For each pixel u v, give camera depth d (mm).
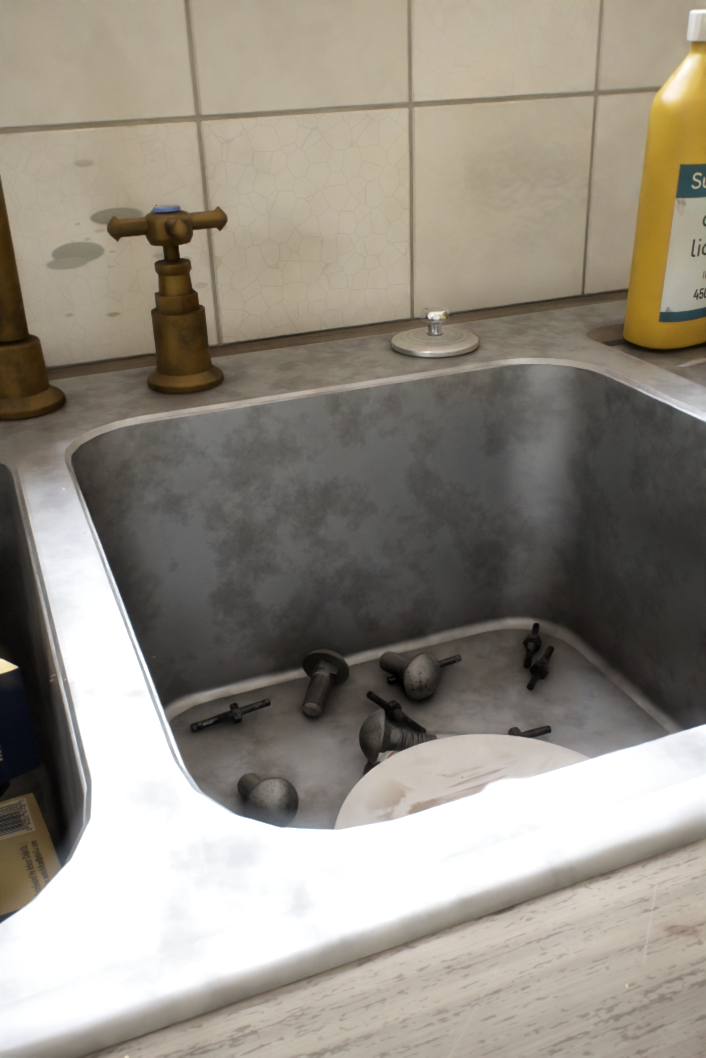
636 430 606
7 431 565
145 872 258
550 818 270
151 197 659
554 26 713
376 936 236
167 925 242
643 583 620
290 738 614
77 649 356
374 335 715
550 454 675
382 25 670
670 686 608
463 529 687
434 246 746
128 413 586
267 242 699
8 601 569
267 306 718
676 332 669
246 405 600
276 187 686
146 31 620
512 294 786
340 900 246
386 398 632
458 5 683
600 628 671
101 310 676
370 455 641
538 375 659
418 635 703
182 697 649
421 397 640
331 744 607
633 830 263
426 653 638
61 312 667
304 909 245
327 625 673
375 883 252
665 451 583
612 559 647
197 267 689
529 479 685
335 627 676
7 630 577
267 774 584
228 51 641
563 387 656
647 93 761
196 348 613
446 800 549
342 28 661
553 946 235
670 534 589
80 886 255
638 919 242
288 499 631
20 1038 214
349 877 254
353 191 707
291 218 699
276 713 637
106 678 339
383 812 537
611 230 797
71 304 668
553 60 723
